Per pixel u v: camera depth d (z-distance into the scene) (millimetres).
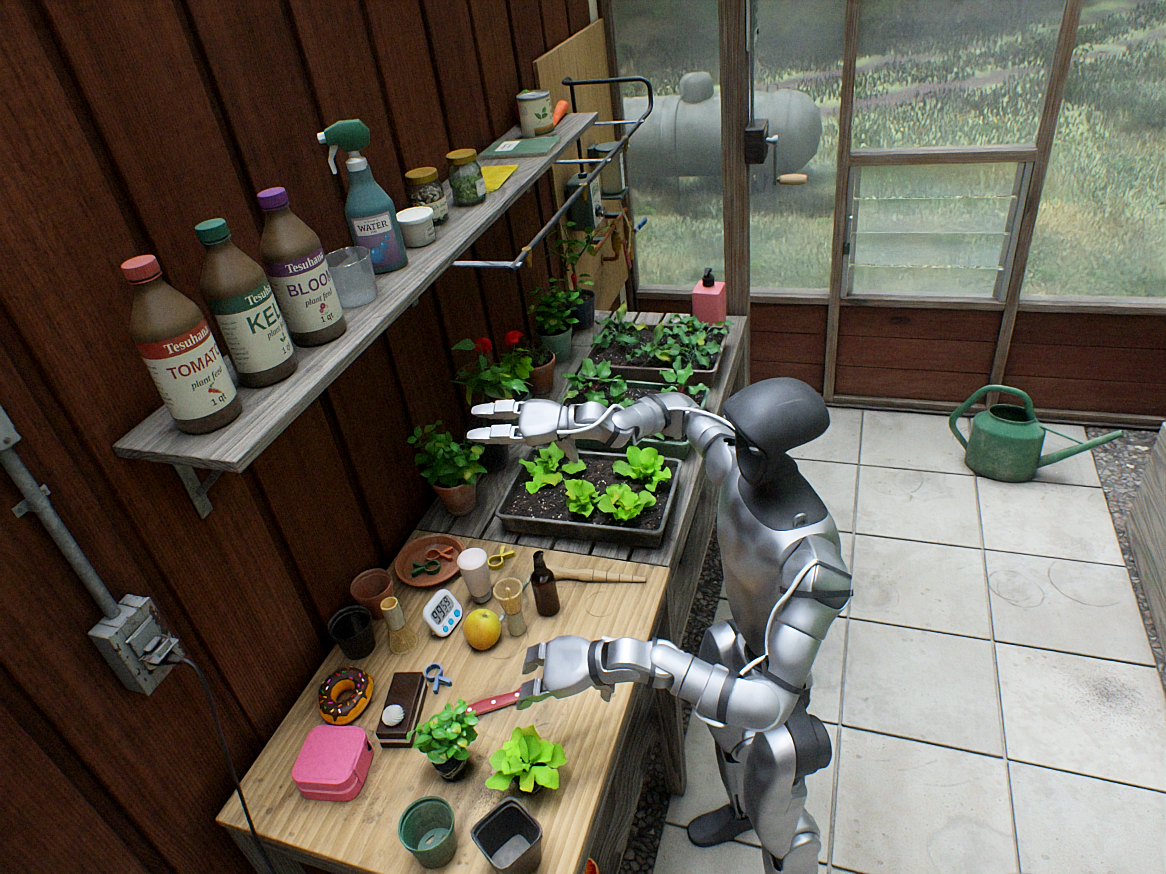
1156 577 2202
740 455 1157
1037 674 2119
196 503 1182
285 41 1285
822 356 3153
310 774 1221
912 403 3117
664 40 14106
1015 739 1981
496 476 1857
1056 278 5653
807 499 1139
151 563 1134
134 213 1057
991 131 8329
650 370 2050
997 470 2723
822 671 2221
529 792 1185
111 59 997
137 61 1032
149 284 939
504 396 1728
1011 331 2823
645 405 1403
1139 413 2860
